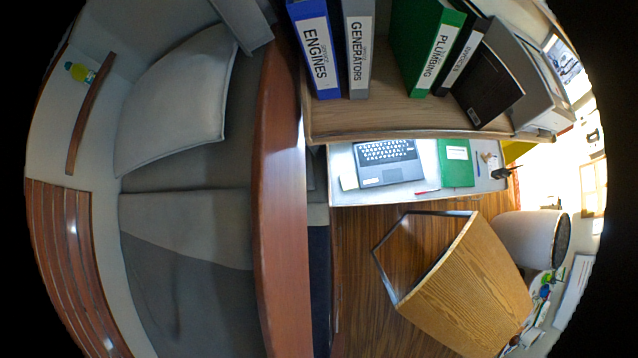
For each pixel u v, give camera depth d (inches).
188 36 14.49
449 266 19.49
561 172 17.66
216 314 11.03
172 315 12.12
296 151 16.59
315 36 9.84
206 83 10.61
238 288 10.60
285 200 12.94
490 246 18.15
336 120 17.60
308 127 16.51
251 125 13.38
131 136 11.07
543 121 7.98
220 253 11.24
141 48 12.21
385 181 31.58
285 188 13.11
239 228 11.04
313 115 18.17
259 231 9.04
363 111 17.22
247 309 10.32
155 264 13.38
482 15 4.83
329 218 47.30
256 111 10.25
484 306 16.00
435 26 7.25
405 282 53.08
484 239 18.69
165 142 10.90
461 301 17.68
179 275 11.97
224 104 12.09
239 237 10.96
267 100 10.49
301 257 15.70
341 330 53.92
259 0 7.72
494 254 17.65
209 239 11.65
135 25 7.91
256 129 10.01
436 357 40.85
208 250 11.70
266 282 8.69
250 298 10.51
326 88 16.18
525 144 23.50
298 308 13.17
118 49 9.37
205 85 10.56
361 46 10.29
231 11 6.38
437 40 8.22
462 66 10.29
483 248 18.47
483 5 6.99
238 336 10.03
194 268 12.11
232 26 7.39
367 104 17.25
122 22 5.81
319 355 37.76
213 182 13.30
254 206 9.28
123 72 14.16
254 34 8.73
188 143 11.31
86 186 10.79
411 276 53.03
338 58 18.87
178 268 12.10
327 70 13.58
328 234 44.84
